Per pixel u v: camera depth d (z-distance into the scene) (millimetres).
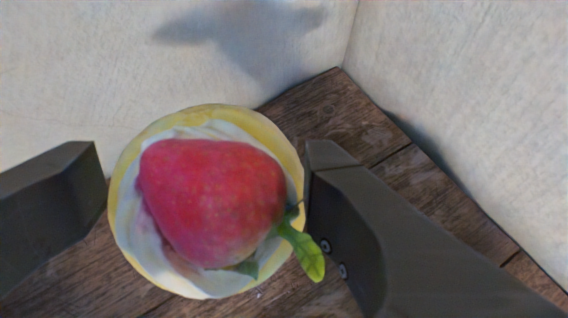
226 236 95
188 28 356
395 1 428
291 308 380
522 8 312
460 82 403
